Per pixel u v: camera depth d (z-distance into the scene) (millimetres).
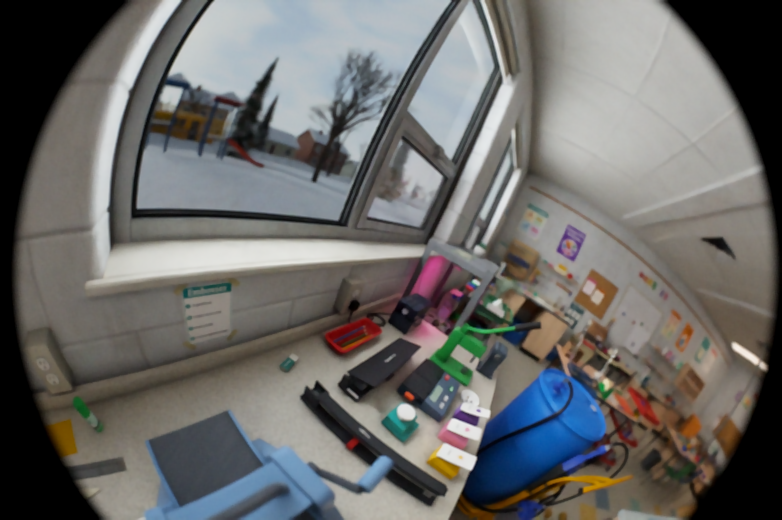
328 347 602
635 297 2420
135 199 195
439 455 354
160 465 91
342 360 580
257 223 467
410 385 540
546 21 485
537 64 948
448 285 2141
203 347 346
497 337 3297
